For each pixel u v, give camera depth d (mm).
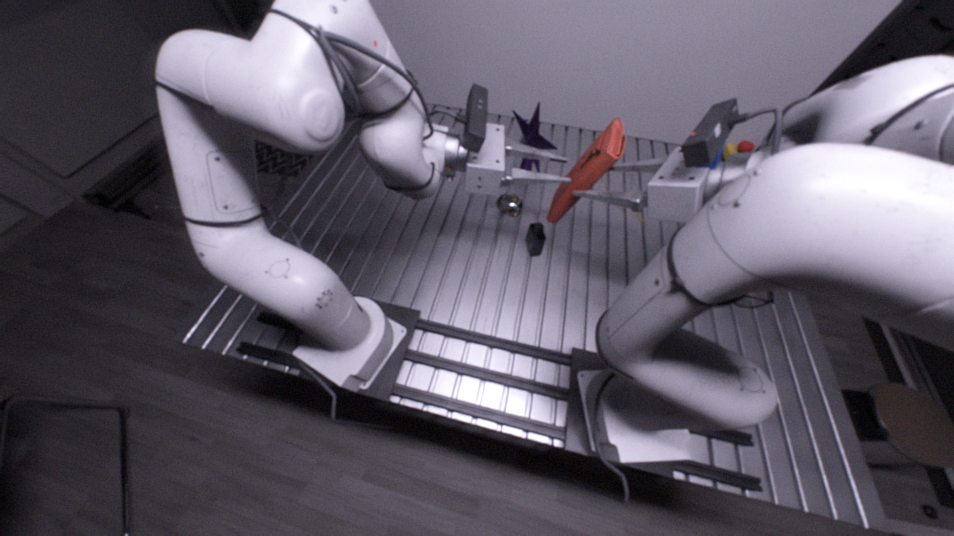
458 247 713
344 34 242
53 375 1283
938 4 1611
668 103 846
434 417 1238
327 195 791
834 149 141
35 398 954
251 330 596
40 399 966
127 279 1535
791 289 163
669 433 429
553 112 948
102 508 1055
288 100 224
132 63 1853
